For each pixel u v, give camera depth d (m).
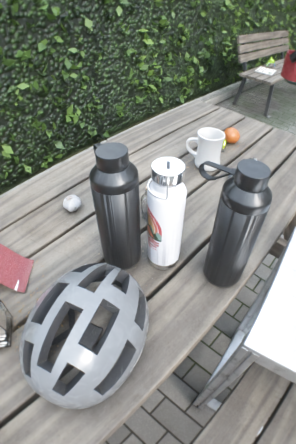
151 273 0.630
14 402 0.420
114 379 0.414
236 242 0.488
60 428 0.394
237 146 1.031
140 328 0.468
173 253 0.598
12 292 0.589
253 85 3.704
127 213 0.516
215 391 0.740
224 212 0.467
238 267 0.542
